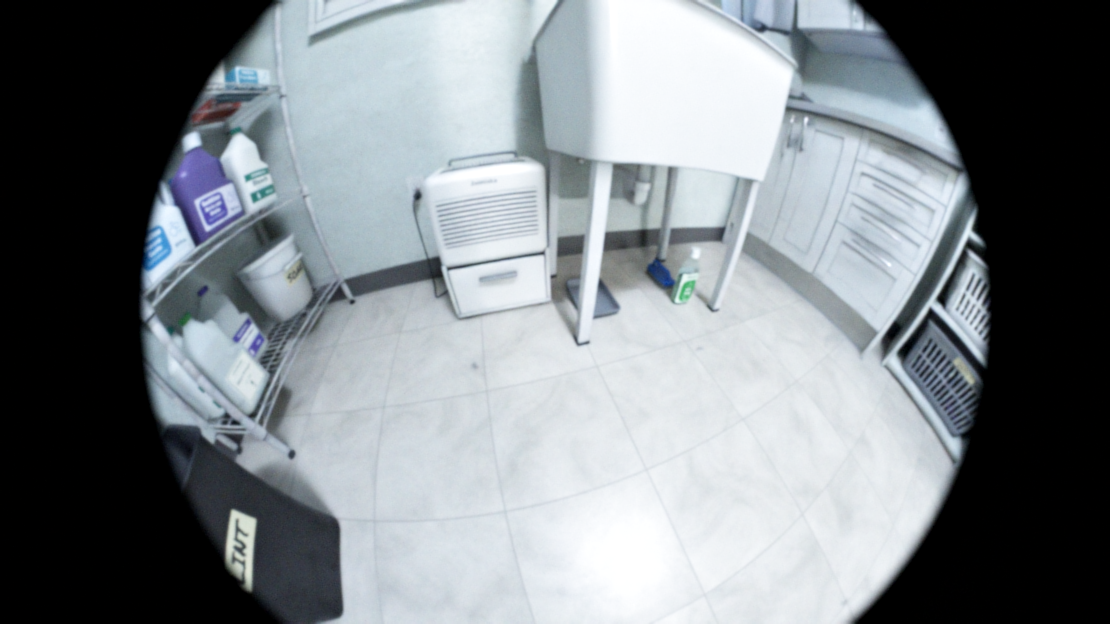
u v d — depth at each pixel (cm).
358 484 38.0
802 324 79.4
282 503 17.8
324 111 46.1
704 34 24.6
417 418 53.9
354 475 39.4
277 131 40.0
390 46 42.0
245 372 30.3
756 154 45.3
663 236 105.2
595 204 48.0
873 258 51.4
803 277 92.4
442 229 61.3
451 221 60.6
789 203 85.9
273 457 34.7
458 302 77.2
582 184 97.7
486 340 75.5
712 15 21.5
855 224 56.2
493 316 84.1
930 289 36.2
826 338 72.2
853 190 52.6
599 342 75.1
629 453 49.1
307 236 70.0
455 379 63.9
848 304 69.4
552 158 72.8
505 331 78.6
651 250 123.6
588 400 60.0
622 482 44.1
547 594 26.8
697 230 129.5
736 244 67.0
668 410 56.8
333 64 36.7
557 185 79.2
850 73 41.9
